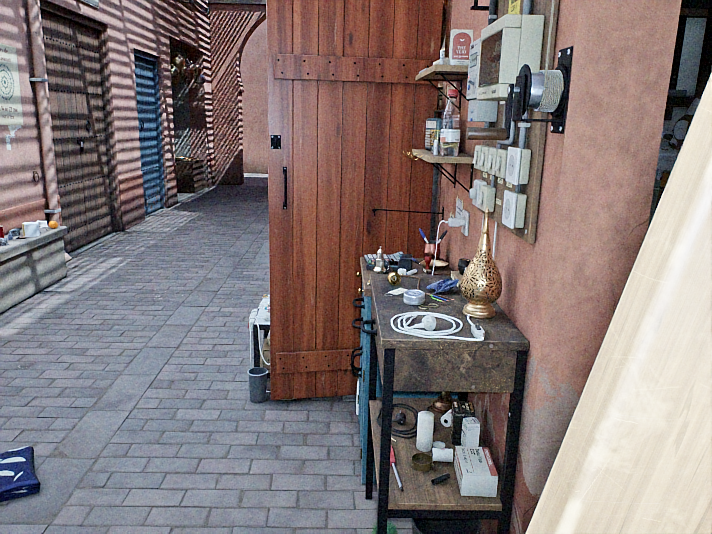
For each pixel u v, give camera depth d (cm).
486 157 167.2
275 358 280.8
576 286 129.0
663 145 245.0
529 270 141.8
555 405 135.9
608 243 126.7
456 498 153.7
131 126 723.9
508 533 153.6
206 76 1115.5
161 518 203.9
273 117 253.5
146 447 247.0
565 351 132.7
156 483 222.9
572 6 118.2
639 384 21.5
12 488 211.4
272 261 269.0
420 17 254.7
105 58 650.8
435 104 265.2
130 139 721.3
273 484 224.0
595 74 118.1
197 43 1042.1
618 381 21.9
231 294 462.7
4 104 451.1
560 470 24.3
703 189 20.0
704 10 219.3
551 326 131.2
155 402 285.7
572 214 125.0
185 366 327.5
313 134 258.4
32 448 235.4
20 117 473.9
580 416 23.8
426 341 139.8
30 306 422.4
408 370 142.2
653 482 22.5
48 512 205.9
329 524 203.0
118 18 675.5
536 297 136.4
